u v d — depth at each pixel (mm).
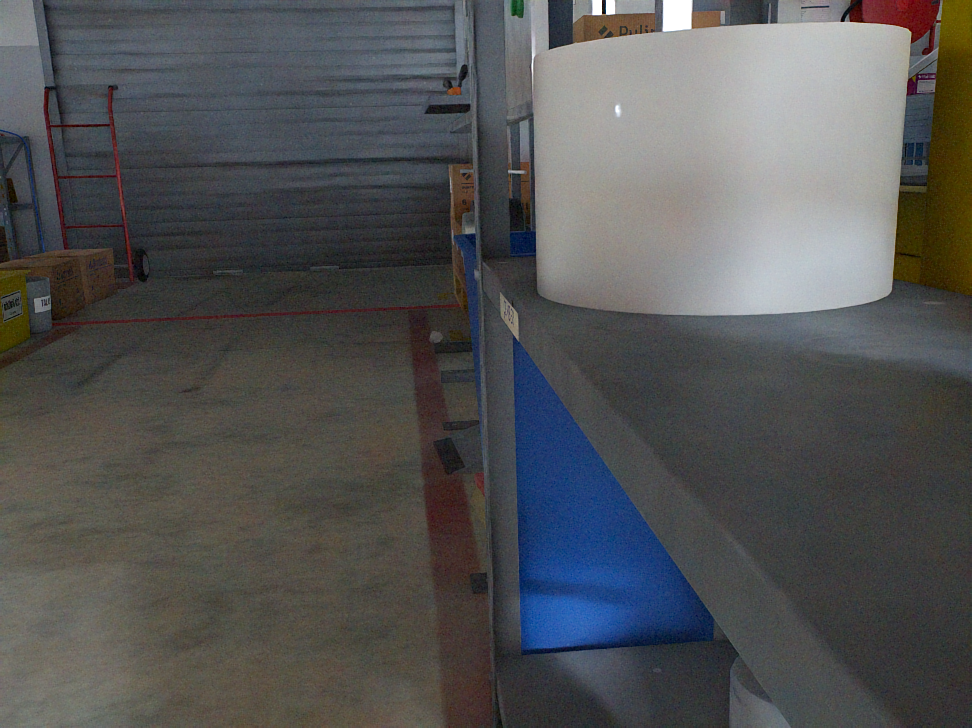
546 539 1068
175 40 5493
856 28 538
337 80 5619
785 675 208
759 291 559
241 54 5535
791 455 302
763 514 254
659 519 305
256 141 5638
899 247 850
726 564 242
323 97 5629
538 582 1082
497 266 865
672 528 291
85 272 4618
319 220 5760
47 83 5432
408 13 5578
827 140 546
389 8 5566
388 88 5652
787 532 242
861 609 201
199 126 5593
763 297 559
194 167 5634
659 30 2330
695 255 559
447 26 5615
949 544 232
